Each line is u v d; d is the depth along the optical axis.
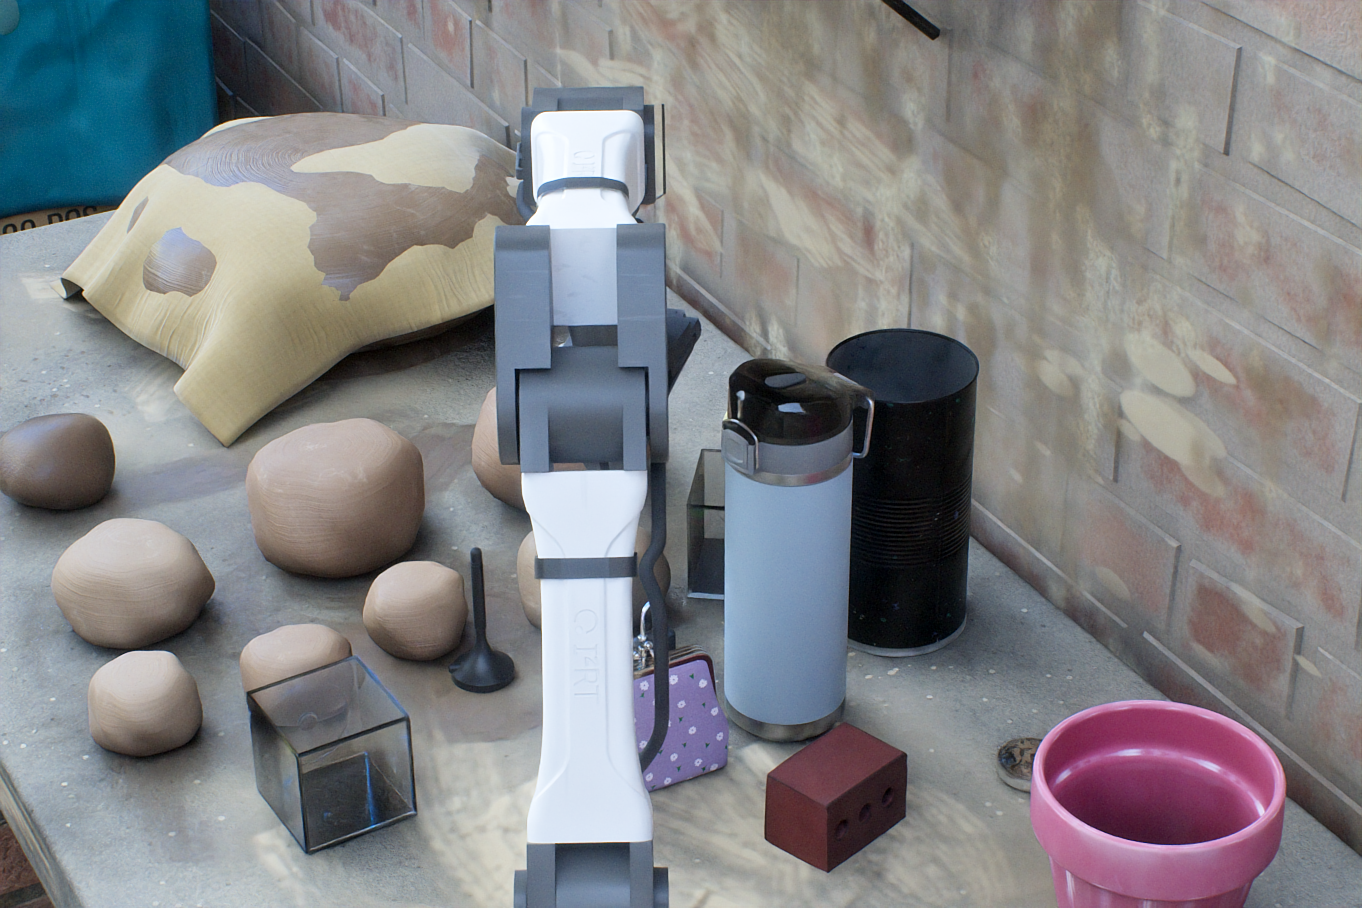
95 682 1.781
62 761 1.786
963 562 1.866
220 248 2.186
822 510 1.696
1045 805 1.535
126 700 1.760
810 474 1.679
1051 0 1.781
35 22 2.999
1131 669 1.858
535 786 1.754
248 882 1.678
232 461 2.107
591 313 1.470
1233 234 1.678
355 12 2.920
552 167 1.533
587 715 1.433
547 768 1.436
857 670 1.859
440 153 2.287
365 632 1.906
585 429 1.432
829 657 1.759
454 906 1.656
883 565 1.836
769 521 1.696
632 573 1.436
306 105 3.139
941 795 1.741
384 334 2.187
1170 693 1.869
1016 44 1.835
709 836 1.708
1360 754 1.703
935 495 1.811
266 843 1.709
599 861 1.442
